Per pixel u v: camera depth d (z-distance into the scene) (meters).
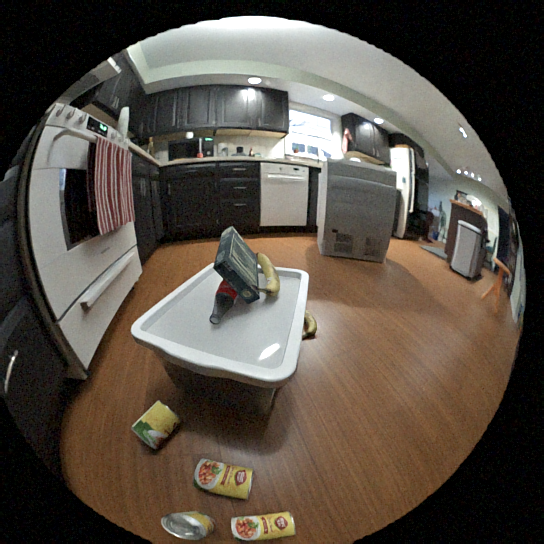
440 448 0.152
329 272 1.185
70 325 0.345
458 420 0.188
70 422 0.253
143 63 0.485
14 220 0.122
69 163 0.263
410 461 0.183
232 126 1.693
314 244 1.831
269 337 0.370
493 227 1.382
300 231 2.337
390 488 0.138
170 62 0.724
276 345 0.347
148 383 0.463
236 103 1.531
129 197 0.681
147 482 0.200
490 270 1.811
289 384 0.482
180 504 0.168
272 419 0.388
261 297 0.516
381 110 1.486
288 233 2.300
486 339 0.399
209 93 1.376
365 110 1.542
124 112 0.607
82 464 0.149
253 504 0.191
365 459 0.249
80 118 0.192
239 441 0.336
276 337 0.368
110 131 0.436
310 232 2.380
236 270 0.413
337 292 0.945
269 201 1.989
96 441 0.246
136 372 0.492
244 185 1.841
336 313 0.779
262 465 0.281
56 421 0.208
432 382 0.377
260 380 0.255
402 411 0.334
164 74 0.873
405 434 0.267
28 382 0.133
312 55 0.700
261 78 1.222
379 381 0.447
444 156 1.851
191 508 0.164
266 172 1.818
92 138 0.284
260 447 0.322
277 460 0.291
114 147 0.440
